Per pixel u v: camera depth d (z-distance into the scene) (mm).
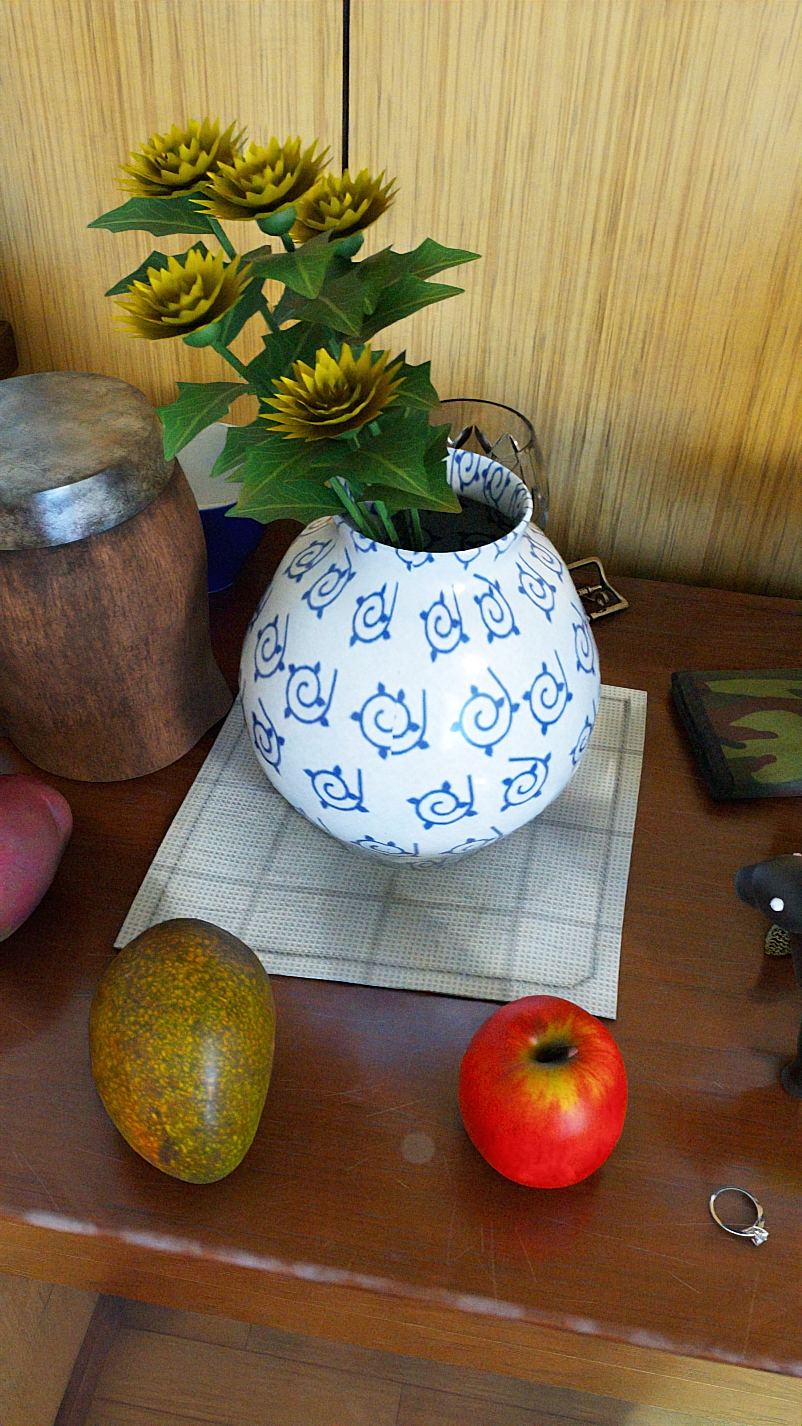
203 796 616
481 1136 450
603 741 659
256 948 548
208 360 752
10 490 506
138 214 423
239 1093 447
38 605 529
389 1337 484
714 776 627
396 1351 492
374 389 390
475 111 632
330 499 477
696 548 779
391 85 631
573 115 625
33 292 743
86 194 697
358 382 390
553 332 702
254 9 619
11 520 509
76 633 541
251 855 589
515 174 649
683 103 612
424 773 490
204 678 632
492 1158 451
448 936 558
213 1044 440
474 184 656
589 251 668
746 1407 468
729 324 681
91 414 549
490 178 652
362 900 571
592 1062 446
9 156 691
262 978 468
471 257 434
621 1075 455
